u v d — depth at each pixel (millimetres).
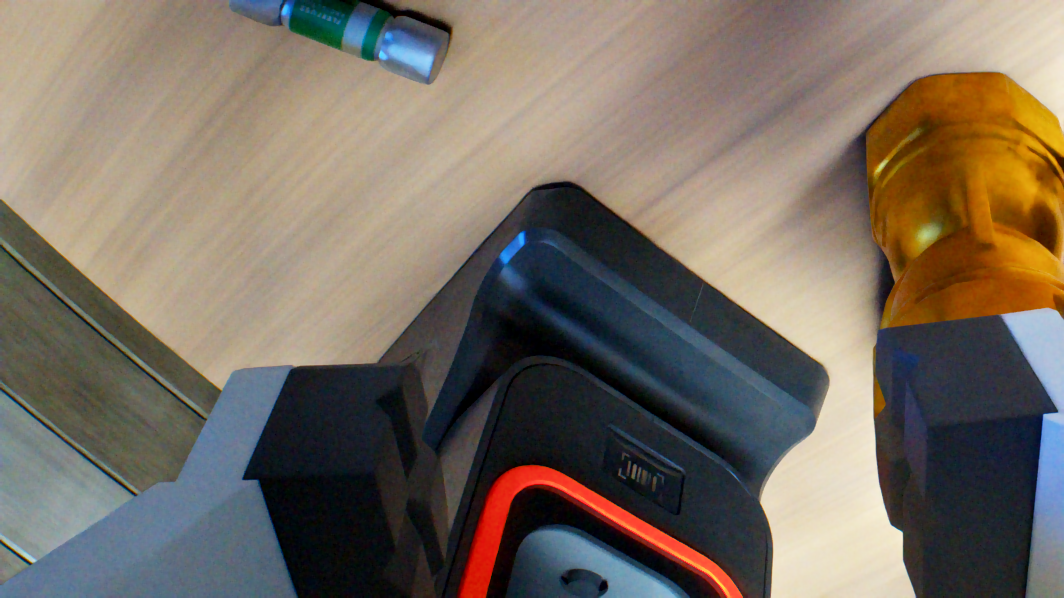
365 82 251
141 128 250
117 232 266
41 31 231
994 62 264
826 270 293
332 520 65
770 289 295
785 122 268
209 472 62
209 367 294
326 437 68
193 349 290
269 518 63
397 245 277
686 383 286
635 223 280
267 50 243
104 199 259
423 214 272
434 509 81
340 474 64
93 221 263
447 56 250
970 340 87
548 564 227
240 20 238
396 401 75
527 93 257
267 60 244
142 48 238
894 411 87
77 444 917
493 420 218
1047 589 81
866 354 310
